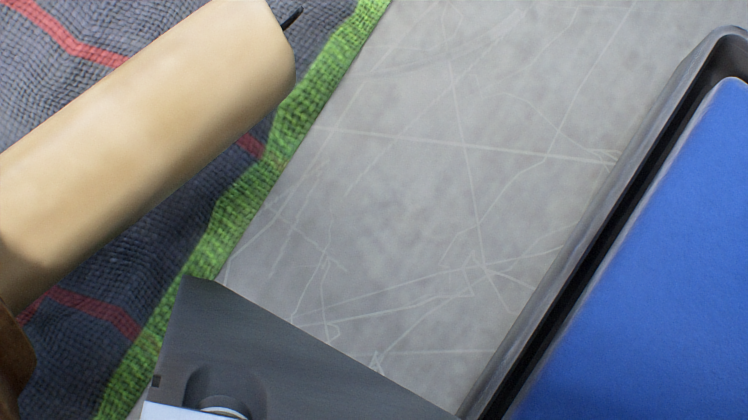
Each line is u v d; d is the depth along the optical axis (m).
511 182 0.248
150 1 0.246
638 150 0.234
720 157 0.237
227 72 0.217
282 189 0.243
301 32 0.247
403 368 0.240
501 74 0.251
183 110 0.215
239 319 0.204
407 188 0.245
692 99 0.249
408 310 0.242
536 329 0.227
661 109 0.236
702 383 0.230
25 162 0.211
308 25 0.248
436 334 0.242
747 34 0.240
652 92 0.253
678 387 0.230
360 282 0.242
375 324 0.241
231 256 0.240
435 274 0.243
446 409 0.239
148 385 0.235
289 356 0.191
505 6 0.253
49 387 0.232
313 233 0.242
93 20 0.244
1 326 0.202
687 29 0.256
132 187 0.213
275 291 0.240
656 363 0.230
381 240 0.243
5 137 0.239
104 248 0.237
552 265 0.241
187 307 0.204
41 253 0.210
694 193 0.236
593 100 0.252
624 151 0.247
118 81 0.217
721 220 0.235
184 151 0.216
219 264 0.239
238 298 0.215
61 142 0.212
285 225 0.242
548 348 0.235
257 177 0.242
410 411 0.179
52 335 0.234
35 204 0.209
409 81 0.249
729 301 0.233
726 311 0.233
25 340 0.206
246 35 0.219
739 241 0.235
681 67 0.245
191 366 0.178
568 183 0.249
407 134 0.247
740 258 0.235
